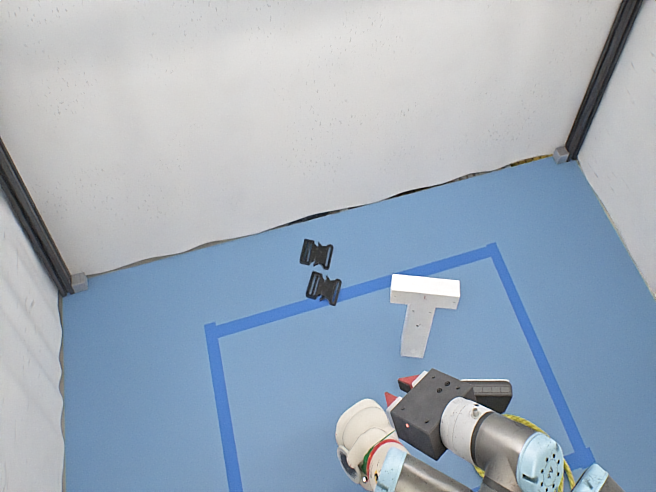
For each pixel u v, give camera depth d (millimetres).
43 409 1152
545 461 684
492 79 1376
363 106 1304
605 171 1521
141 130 1171
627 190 1458
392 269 1444
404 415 837
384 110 1328
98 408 1259
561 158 1605
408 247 1477
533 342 1356
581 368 1328
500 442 718
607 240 1500
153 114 1154
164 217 1356
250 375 1303
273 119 1255
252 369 1310
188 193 1333
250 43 1109
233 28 1075
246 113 1217
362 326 1367
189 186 1320
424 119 1397
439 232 1501
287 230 1494
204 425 1246
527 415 1272
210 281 1417
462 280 1433
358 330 1362
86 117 1118
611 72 1420
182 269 1431
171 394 1278
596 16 1334
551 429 1258
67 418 1247
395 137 1403
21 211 1178
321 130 1326
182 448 1222
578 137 1560
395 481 716
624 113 1412
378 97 1296
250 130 1252
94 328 1350
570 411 1279
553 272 1450
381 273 1438
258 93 1194
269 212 1452
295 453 1222
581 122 1528
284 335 1352
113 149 1189
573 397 1294
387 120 1353
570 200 1560
